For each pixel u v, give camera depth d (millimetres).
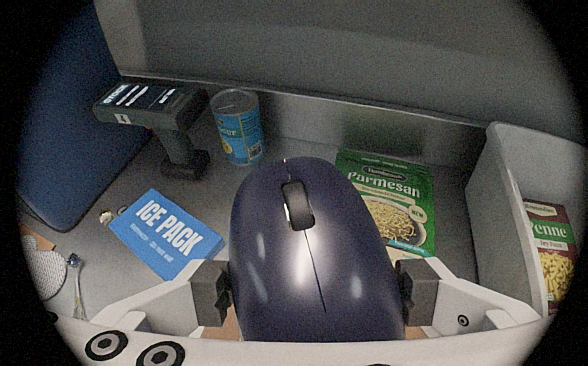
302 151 474
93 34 318
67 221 343
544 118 351
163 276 295
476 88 354
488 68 328
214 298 77
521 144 342
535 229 309
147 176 429
